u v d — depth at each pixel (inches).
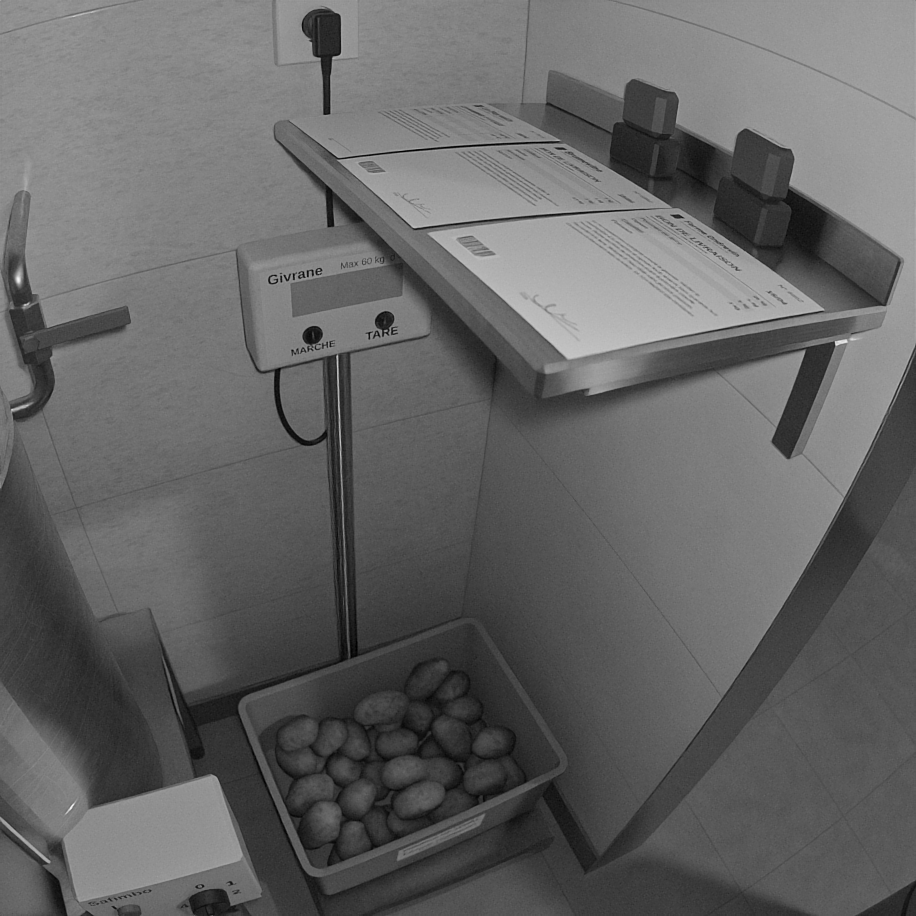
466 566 52.44
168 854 23.85
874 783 47.48
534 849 43.43
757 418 22.68
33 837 21.74
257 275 26.71
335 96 26.42
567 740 44.05
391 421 40.27
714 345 14.07
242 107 25.38
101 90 22.59
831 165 15.97
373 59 25.72
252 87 24.91
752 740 51.52
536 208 17.94
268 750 47.64
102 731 25.34
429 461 43.59
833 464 19.80
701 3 17.49
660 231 17.44
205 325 31.86
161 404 33.79
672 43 19.61
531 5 25.57
